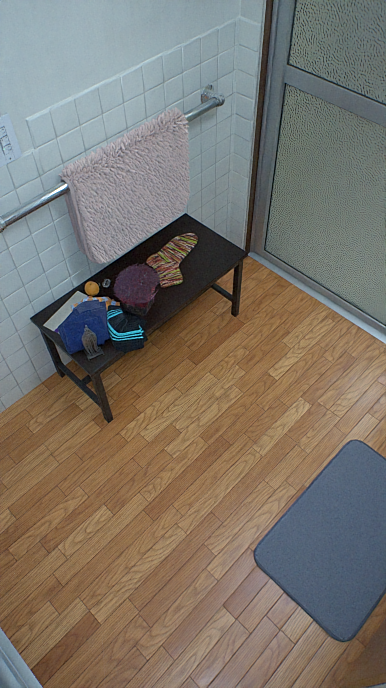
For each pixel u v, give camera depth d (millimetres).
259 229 2297
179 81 1649
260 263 2395
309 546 1647
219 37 1666
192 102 1746
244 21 1676
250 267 2381
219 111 1874
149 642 1499
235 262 1901
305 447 1851
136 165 1591
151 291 1672
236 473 1797
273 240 2290
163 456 1838
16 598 1572
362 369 2044
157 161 1642
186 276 1862
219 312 2225
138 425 1912
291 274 2326
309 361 2069
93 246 1650
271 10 1604
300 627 1516
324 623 1512
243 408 1948
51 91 1351
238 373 2040
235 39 1725
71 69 1357
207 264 1896
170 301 1793
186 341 2136
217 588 1581
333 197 1902
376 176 1719
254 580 1593
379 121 1584
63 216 1618
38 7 1205
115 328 1660
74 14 1278
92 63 1392
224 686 1434
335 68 1594
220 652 1482
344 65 1567
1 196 1415
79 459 1836
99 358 1656
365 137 1662
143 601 1563
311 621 1525
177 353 2101
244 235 2364
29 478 1797
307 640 1497
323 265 2156
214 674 1451
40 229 1582
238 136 2005
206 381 2020
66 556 1642
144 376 2038
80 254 1771
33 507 1736
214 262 1902
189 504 1735
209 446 1859
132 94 1541
